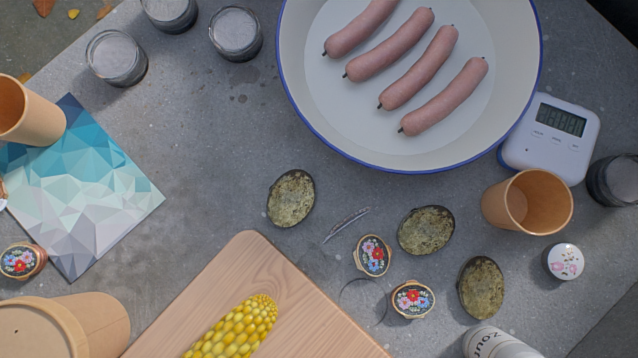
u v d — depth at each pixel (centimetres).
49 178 38.5
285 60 36.3
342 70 39.9
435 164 35.4
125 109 39.7
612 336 35.0
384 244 37.0
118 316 35.4
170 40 40.6
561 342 37.5
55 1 138.2
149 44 40.5
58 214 38.1
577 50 40.9
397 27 40.4
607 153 39.7
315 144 39.5
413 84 37.3
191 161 39.2
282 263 36.3
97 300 34.7
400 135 39.2
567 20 41.3
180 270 37.9
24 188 38.4
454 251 38.4
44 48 136.2
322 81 39.7
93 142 38.9
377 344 35.8
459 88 37.2
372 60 37.4
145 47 40.5
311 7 39.4
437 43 37.8
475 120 39.4
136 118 39.6
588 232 38.7
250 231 36.7
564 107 37.3
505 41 39.1
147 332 35.5
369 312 37.7
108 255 38.0
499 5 38.8
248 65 40.3
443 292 37.9
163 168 39.1
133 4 41.0
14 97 37.0
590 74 40.6
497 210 35.0
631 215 39.0
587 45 41.0
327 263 38.2
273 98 40.0
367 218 38.7
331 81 39.7
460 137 39.0
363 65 37.3
